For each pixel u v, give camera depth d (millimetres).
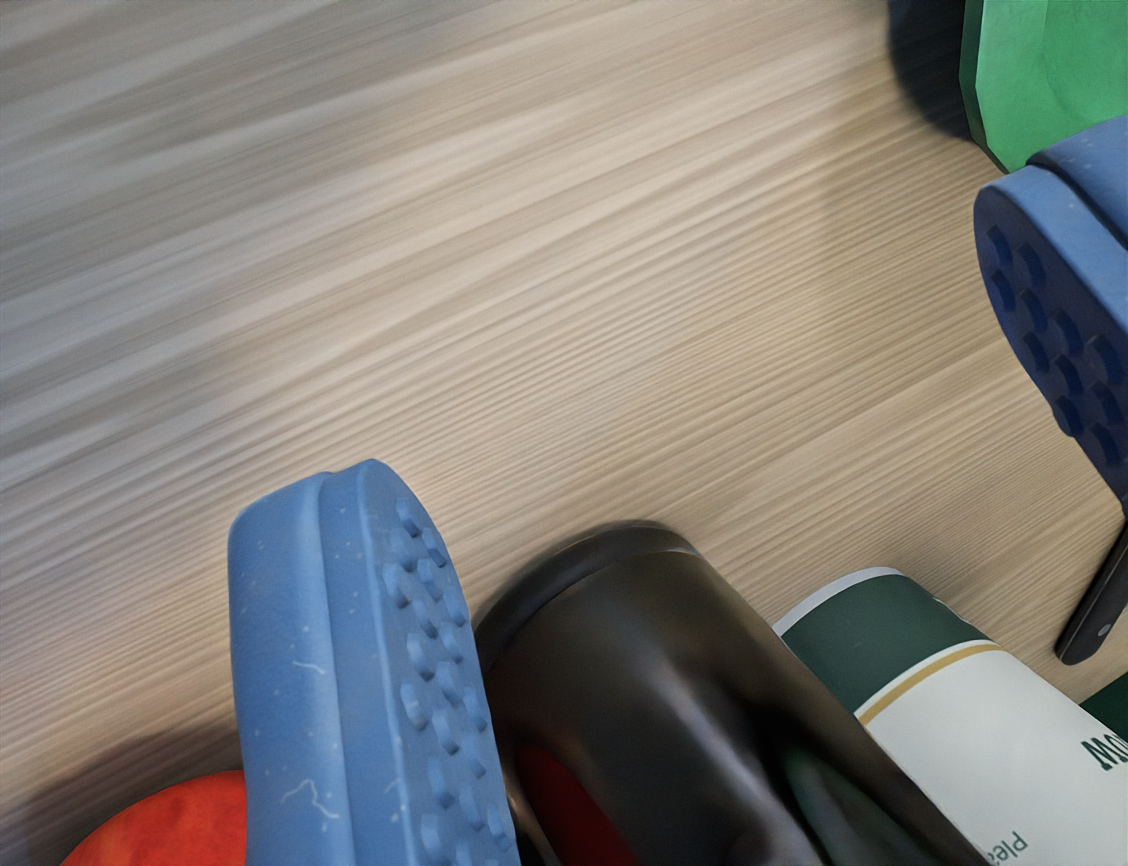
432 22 127
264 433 150
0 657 150
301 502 73
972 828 214
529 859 267
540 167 147
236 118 122
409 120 133
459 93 135
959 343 227
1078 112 169
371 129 131
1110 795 212
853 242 190
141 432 140
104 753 171
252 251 133
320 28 121
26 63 108
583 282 163
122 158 119
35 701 158
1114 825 207
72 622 153
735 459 211
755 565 238
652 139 154
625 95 147
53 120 113
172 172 122
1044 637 360
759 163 167
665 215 164
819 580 257
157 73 115
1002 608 326
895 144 180
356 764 61
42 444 134
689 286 176
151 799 172
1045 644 365
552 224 154
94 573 149
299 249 136
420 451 167
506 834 69
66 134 114
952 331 223
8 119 111
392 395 158
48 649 153
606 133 149
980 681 236
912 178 188
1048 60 163
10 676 153
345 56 124
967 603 311
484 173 143
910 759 227
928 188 192
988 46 148
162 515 150
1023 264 67
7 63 107
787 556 243
